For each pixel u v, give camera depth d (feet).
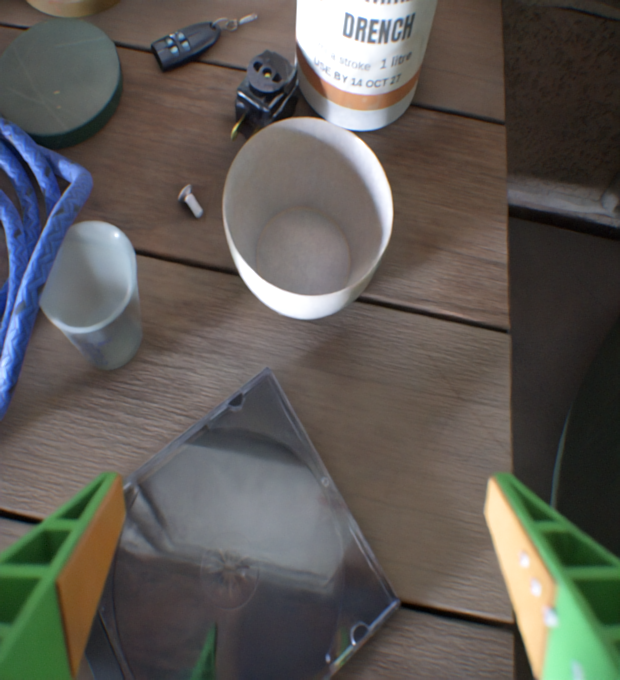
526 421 1.936
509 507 0.418
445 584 0.979
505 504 0.425
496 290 1.200
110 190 1.228
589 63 1.753
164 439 1.038
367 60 1.164
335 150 1.151
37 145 1.219
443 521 1.018
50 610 0.337
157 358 1.094
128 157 1.263
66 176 1.164
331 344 1.128
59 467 1.008
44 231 0.920
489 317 1.175
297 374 1.101
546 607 0.351
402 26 1.116
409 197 1.272
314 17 1.157
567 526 0.390
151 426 1.046
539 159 2.076
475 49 1.460
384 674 0.921
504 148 1.343
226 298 1.150
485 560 0.998
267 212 1.194
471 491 1.040
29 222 1.139
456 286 1.197
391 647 0.937
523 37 1.729
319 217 1.220
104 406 1.053
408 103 1.334
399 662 0.929
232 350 1.110
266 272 1.163
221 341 1.115
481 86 1.413
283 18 1.455
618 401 1.339
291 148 1.157
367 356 1.124
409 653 0.935
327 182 1.193
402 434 1.071
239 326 1.130
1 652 0.287
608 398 1.409
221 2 1.462
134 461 1.020
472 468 1.056
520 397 1.967
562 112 1.907
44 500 0.986
